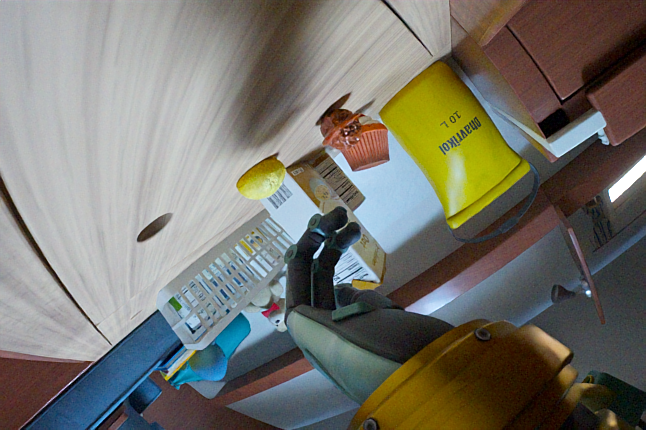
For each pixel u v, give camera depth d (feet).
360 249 1.090
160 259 0.701
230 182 0.630
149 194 0.347
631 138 1.452
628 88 0.435
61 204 0.198
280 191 1.060
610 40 0.426
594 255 2.699
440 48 1.101
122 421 1.288
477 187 1.677
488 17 0.373
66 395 1.088
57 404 1.021
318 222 0.499
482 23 0.437
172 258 0.819
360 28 0.373
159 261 0.710
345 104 0.812
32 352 0.361
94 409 1.158
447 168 1.587
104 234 0.320
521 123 0.977
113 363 1.392
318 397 4.519
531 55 0.592
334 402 4.613
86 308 0.478
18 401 0.841
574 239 1.625
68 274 0.305
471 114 1.401
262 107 0.400
